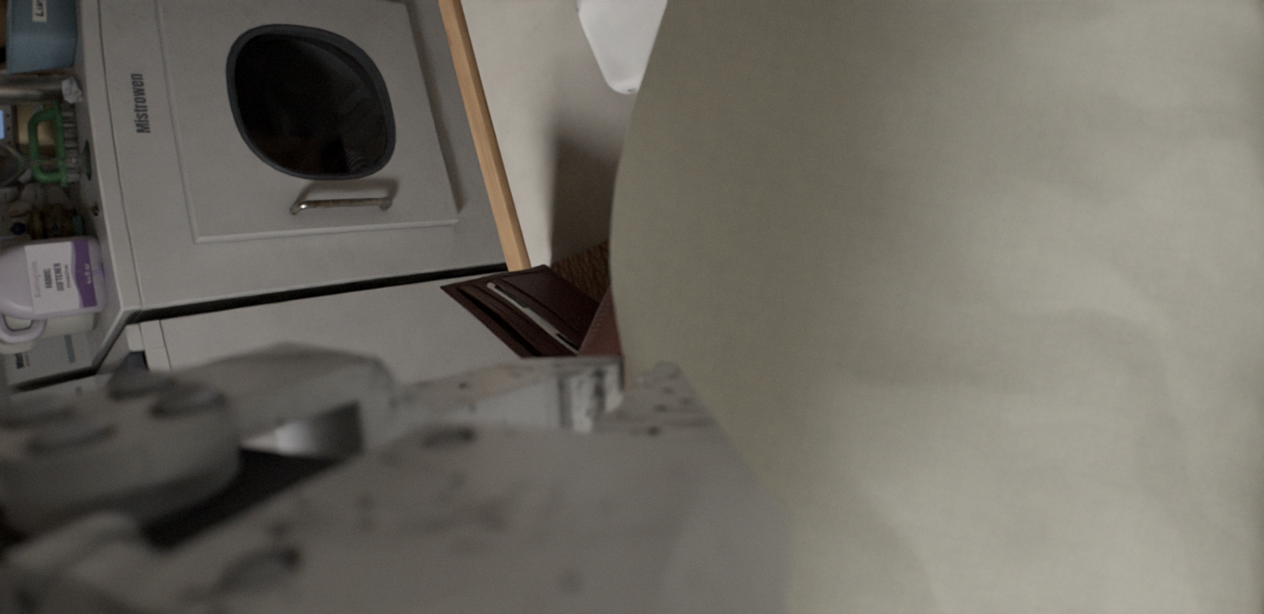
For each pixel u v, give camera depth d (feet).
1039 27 0.442
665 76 0.478
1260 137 0.380
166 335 3.196
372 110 5.235
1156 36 0.404
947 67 0.465
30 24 3.032
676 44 0.488
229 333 3.440
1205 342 0.395
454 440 0.177
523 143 0.985
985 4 0.459
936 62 0.468
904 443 0.445
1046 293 0.432
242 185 3.545
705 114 0.472
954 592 0.439
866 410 0.449
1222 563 0.395
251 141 3.631
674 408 0.276
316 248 3.928
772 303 0.457
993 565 0.434
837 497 0.446
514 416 0.303
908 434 0.446
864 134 0.475
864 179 0.471
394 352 4.156
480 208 4.946
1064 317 0.427
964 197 0.455
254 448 0.204
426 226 4.528
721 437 0.235
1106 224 0.419
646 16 0.685
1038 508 0.427
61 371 4.099
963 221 0.454
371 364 0.221
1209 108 0.390
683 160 0.459
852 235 0.465
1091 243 0.422
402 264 4.346
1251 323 0.386
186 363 3.241
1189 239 0.396
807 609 0.442
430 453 0.167
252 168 3.608
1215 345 0.393
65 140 3.393
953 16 0.467
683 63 0.483
